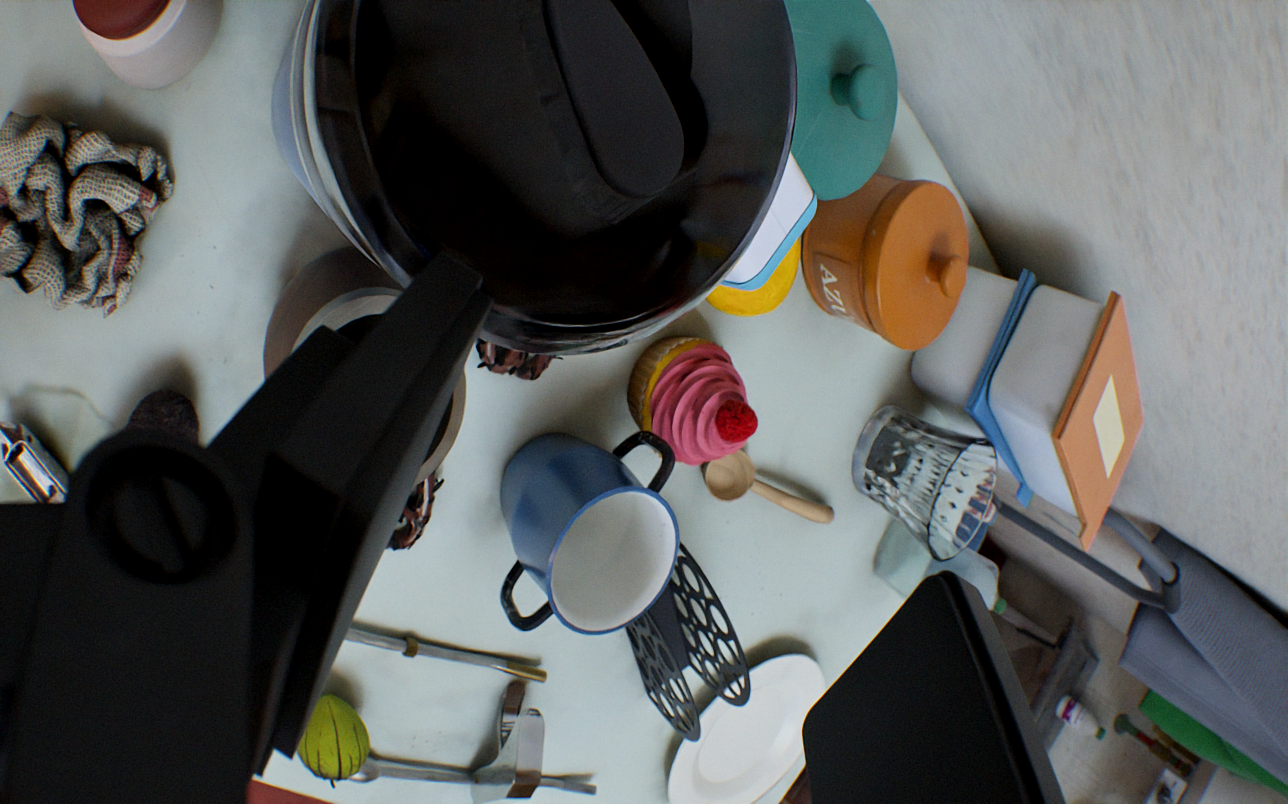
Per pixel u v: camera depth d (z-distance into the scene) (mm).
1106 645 1849
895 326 417
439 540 389
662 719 531
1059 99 357
